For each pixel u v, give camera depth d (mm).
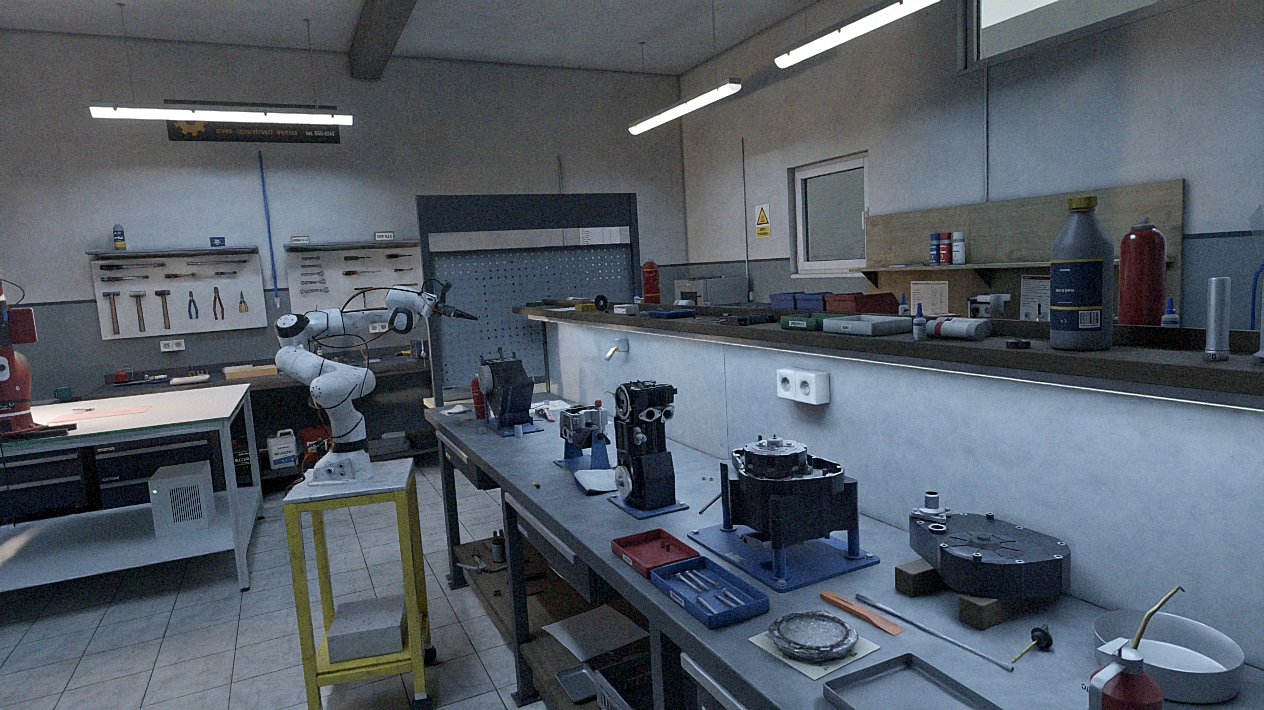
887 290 4984
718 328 1942
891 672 1080
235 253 5630
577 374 3367
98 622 3420
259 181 5663
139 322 5332
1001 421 1373
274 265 5756
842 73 5200
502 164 6497
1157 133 3413
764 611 1286
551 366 3688
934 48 4478
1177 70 3312
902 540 1575
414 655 2502
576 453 2402
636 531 1723
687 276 7433
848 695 1030
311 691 2437
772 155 6014
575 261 3864
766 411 2052
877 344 1426
